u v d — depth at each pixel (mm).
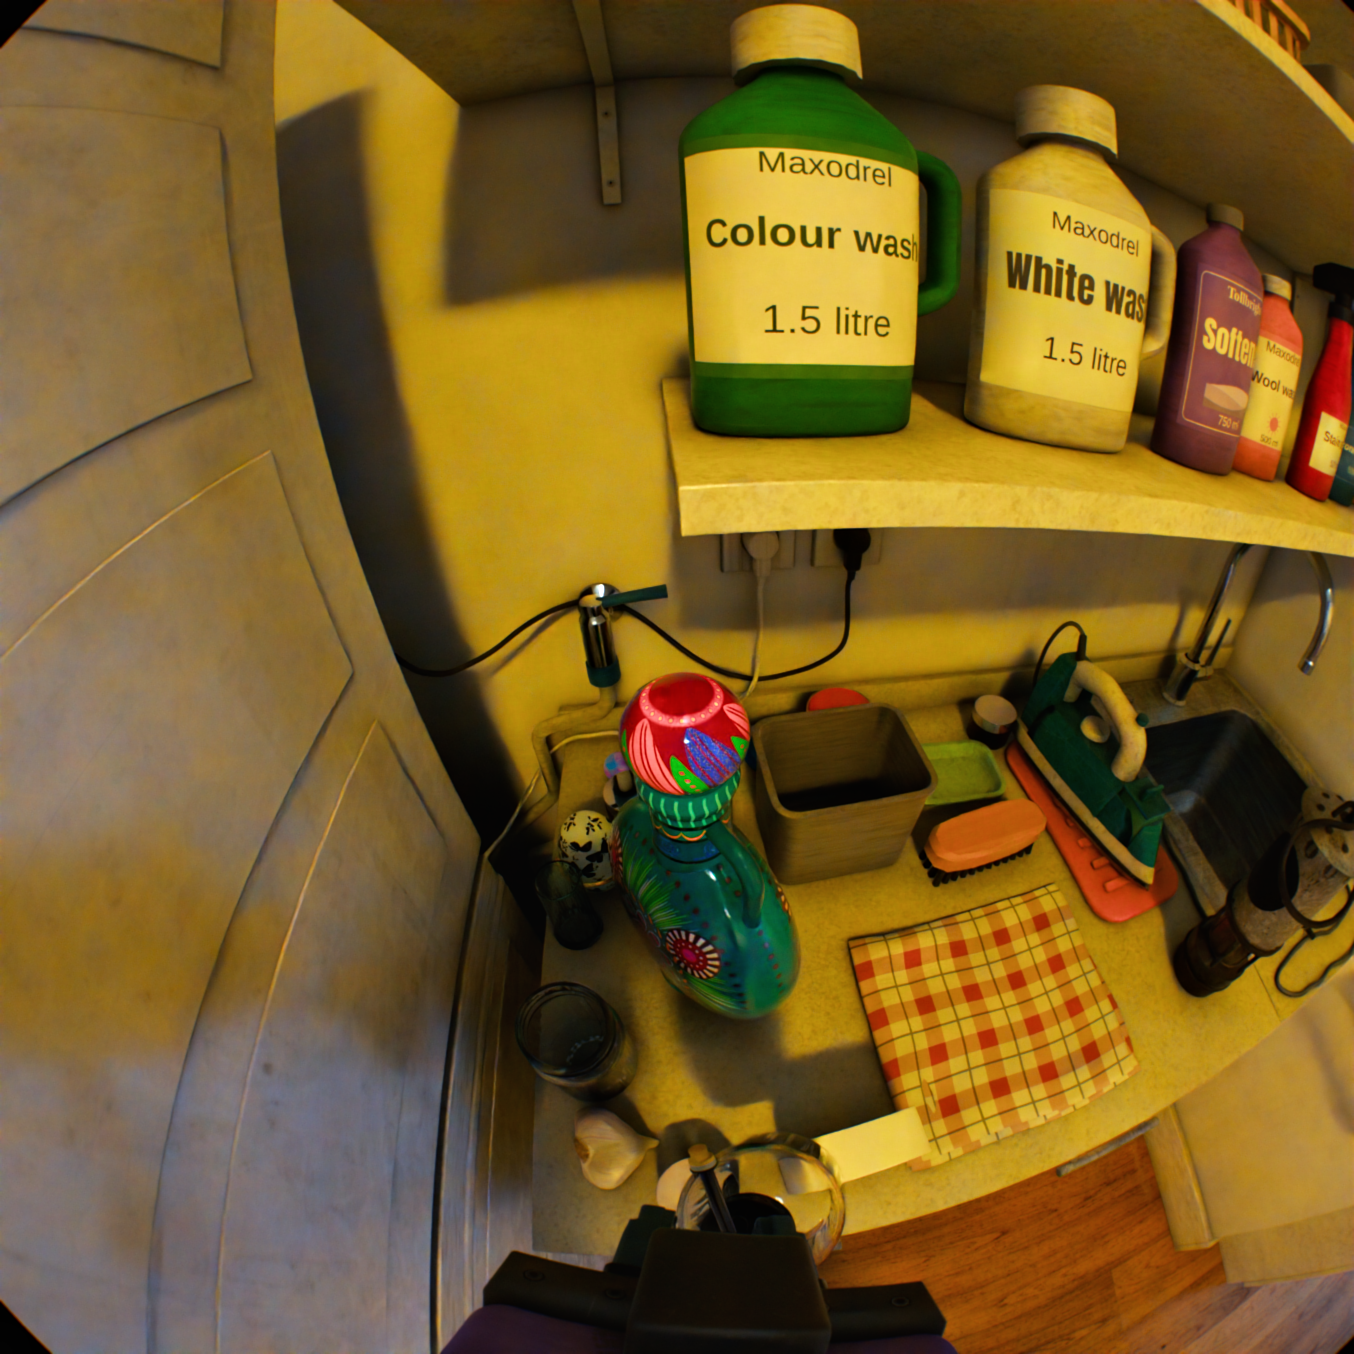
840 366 241
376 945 289
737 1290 53
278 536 235
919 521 224
